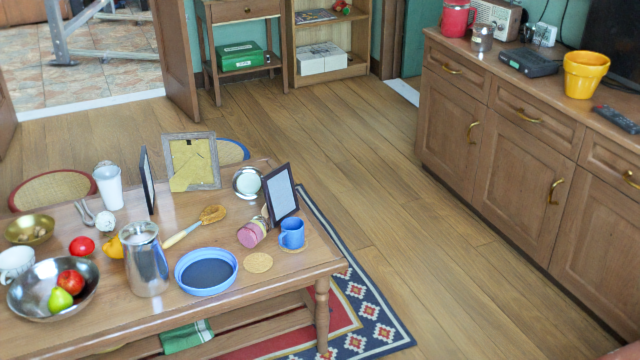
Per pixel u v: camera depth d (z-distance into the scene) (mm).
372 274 2329
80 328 1527
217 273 1692
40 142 3265
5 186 2893
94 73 4088
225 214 1942
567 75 1943
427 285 2274
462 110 2485
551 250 2160
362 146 3190
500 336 2055
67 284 1579
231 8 3340
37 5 4933
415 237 2523
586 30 2037
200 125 3416
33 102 3702
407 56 3858
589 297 2035
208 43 3410
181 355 1819
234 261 1714
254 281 1670
